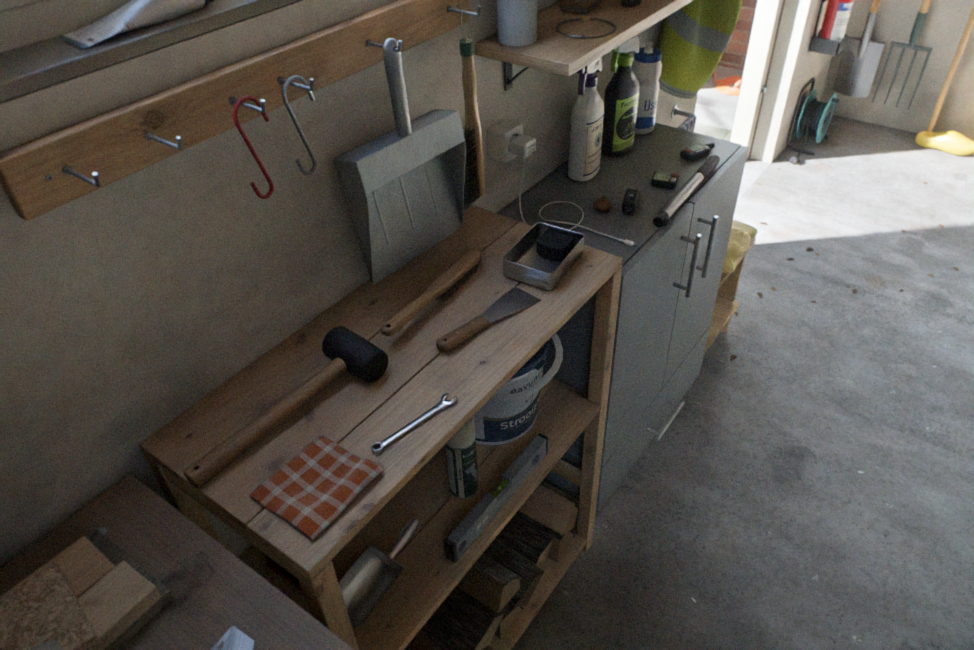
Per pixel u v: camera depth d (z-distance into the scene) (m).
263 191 1.027
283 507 0.905
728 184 1.749
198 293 0.999
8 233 0.768
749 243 2.181
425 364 1.115
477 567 1.560
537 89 1.526
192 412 1.048
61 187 0.776
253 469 0.964
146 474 1.041
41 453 0.893
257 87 0.932
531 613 1.703
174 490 1.048
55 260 0.820
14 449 0.862
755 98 3.307
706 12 1.856
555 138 1.667
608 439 1.703
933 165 3.445
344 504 0.905
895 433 2.175
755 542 1.902
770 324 2.579
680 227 1.560
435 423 1.019
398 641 1.147
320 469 0.954
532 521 1.798
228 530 1.231
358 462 0.954
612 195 1.613
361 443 0.994
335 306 1.232
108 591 0.810
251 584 0.856
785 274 2.807
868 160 3.500
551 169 1.705
